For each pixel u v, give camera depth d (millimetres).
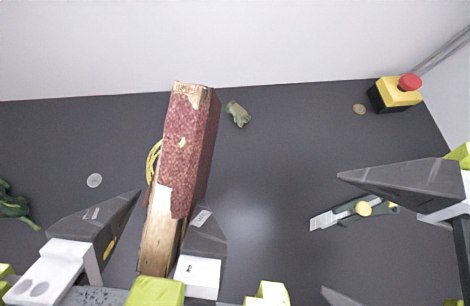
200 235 119
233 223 374
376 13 338
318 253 357
